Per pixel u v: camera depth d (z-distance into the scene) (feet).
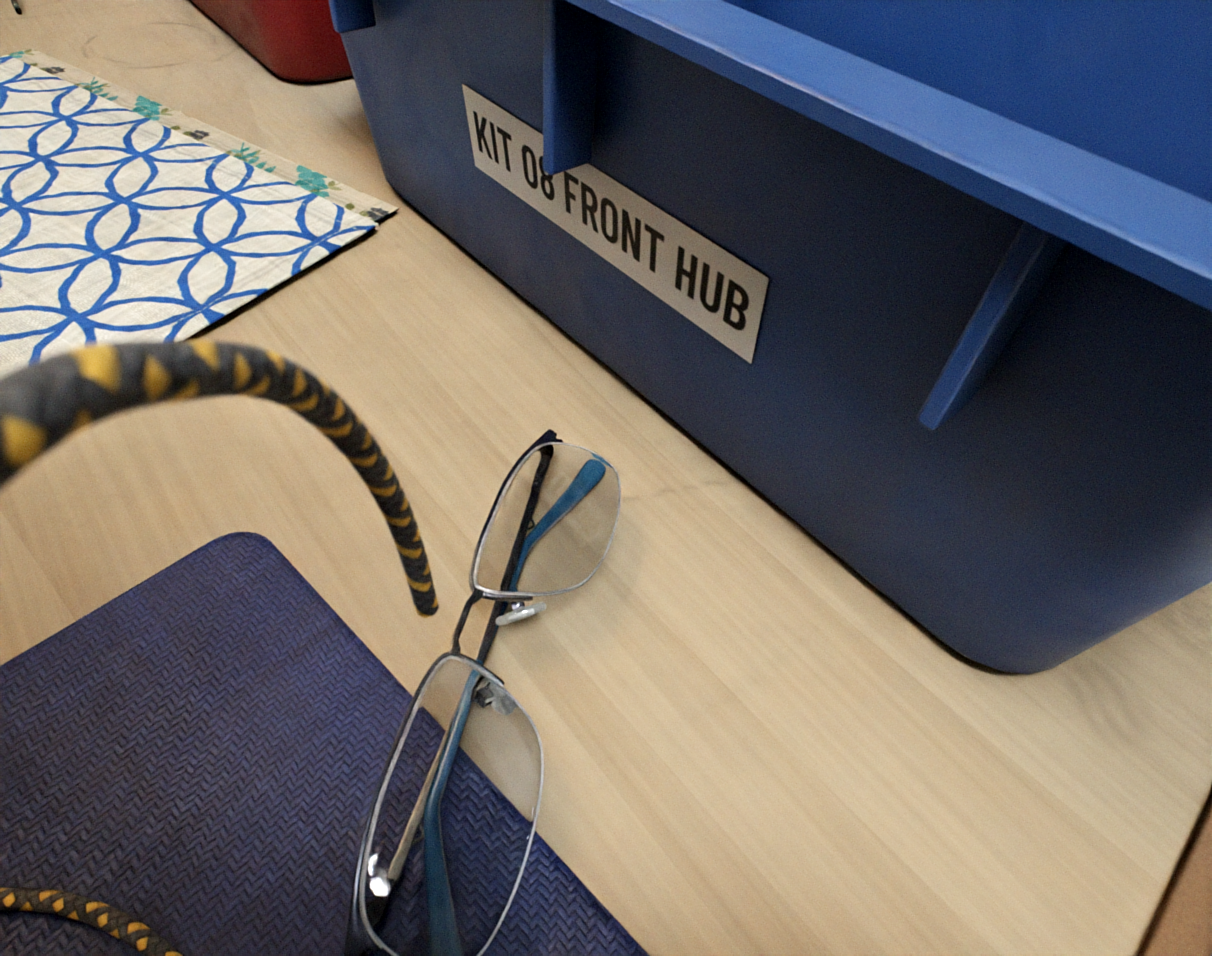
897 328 0.460
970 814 0.519
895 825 0.511
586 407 0.768
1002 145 0.333
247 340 0.805
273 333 0.816
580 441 0.735
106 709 0.526
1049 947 0.467
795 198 0.469
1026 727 0.564
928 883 0.488
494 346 0.824
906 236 0.420
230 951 0.436
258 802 0.491
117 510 0.647
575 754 0.530
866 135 0.352
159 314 0.803
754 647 0.595
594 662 0.579
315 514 0.657
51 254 0.863
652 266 0.626
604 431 0.746
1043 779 0.538
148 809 0.484
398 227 0.971
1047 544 0.458
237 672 0.549
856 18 1.127
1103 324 0.360
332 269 0.901
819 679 0.580
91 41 1.304
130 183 0.975
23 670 0.541
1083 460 0.408
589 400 0.775
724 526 0.675
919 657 0.598
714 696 0.566
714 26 0.412
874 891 0.483
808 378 0.549
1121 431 0.382
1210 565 0.407
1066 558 0.452
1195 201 0.308
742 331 0.578
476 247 0.890
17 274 0.834
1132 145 0.931
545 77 0.535
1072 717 0.571
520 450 0.722
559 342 0.835
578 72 0.541
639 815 0.505
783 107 0.439
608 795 0.513
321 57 1.202
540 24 0.574
